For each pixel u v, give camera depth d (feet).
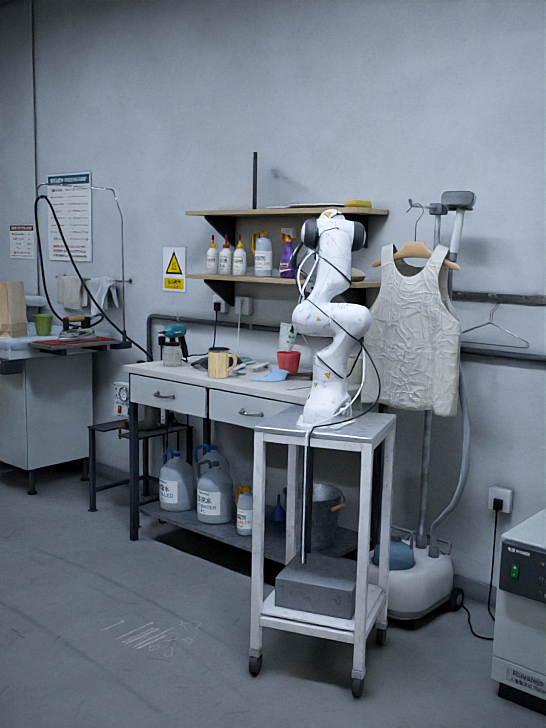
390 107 10.561
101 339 13.873
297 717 7.750
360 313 8.133
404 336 9.407
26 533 12.503
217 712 7.806
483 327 9.993
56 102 15.434
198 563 11.461
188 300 13.520
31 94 15.844
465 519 10.431
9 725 7.527
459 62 9.854
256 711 7.836
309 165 11.542
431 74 10.121
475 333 10.074
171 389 11.239
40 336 13.955
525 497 9.848
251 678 8.434
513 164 9.528
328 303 8.239
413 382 9.406
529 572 7.633
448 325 9.090
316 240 8.584
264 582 10.857
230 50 12.331
